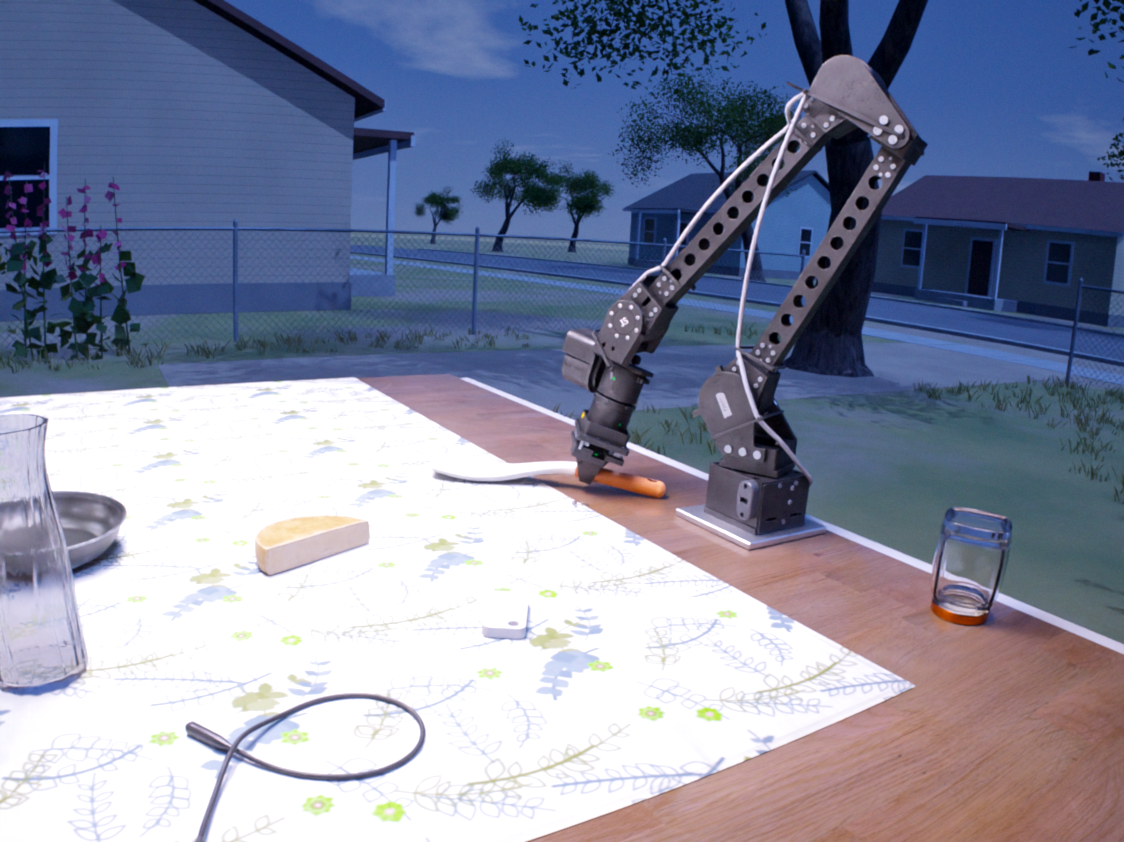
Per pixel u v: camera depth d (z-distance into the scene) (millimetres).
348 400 1656
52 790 448
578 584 829
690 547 948
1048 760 529
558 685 635
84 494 882
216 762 503
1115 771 507
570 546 932
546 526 993
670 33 9800
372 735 552
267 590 769
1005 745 552
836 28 6681
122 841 416
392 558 868
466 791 499
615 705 609
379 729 560
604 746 556
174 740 520
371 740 546
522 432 1465
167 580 770
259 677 613
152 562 809
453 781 508
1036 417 6558
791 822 478
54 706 537
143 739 516
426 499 1069
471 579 827
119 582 754
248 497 1032
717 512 1023
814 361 8479
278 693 594
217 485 1071
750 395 958
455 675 641
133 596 728
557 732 571
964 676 658
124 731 522
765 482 957
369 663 650
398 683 623
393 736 553
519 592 777
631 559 902
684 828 473
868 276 8040
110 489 1023
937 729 578
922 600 816
